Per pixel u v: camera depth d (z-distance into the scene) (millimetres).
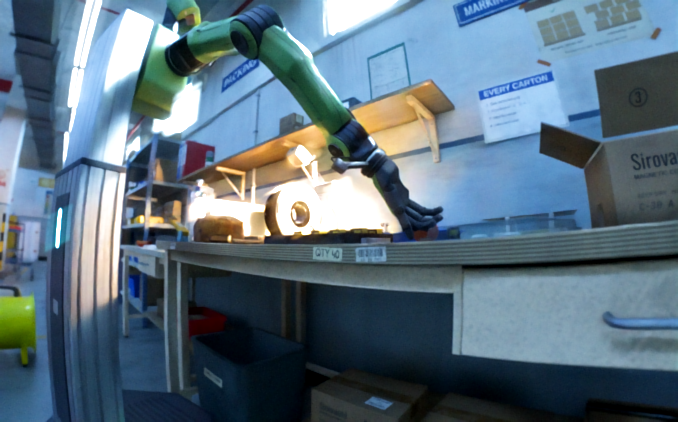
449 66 1141
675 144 253
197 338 1020
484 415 547
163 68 764
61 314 495
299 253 496
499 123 964
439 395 899
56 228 575
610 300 198
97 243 543
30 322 1202
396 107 1122
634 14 605
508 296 276
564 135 392
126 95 638
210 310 1895
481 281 302
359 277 449
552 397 674
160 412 711
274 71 526
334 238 574
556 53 814
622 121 300
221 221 915
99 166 558
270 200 954
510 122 933
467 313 307
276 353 1063
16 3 1676
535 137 868
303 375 928
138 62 667
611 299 198
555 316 235
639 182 287
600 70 294
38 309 2210
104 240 554
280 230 886
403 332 1132
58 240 553
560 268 241
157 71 746
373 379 846
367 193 1380
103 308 526
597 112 711
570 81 780
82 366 461
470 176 1037
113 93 607
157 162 2701
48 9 1839
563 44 794
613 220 320
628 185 298
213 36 591
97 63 661
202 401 923
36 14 1854
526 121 889
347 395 747
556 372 688
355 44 1556
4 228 3327
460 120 1089
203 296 2425
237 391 763
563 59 798
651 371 488
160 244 1029
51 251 585
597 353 196
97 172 555
